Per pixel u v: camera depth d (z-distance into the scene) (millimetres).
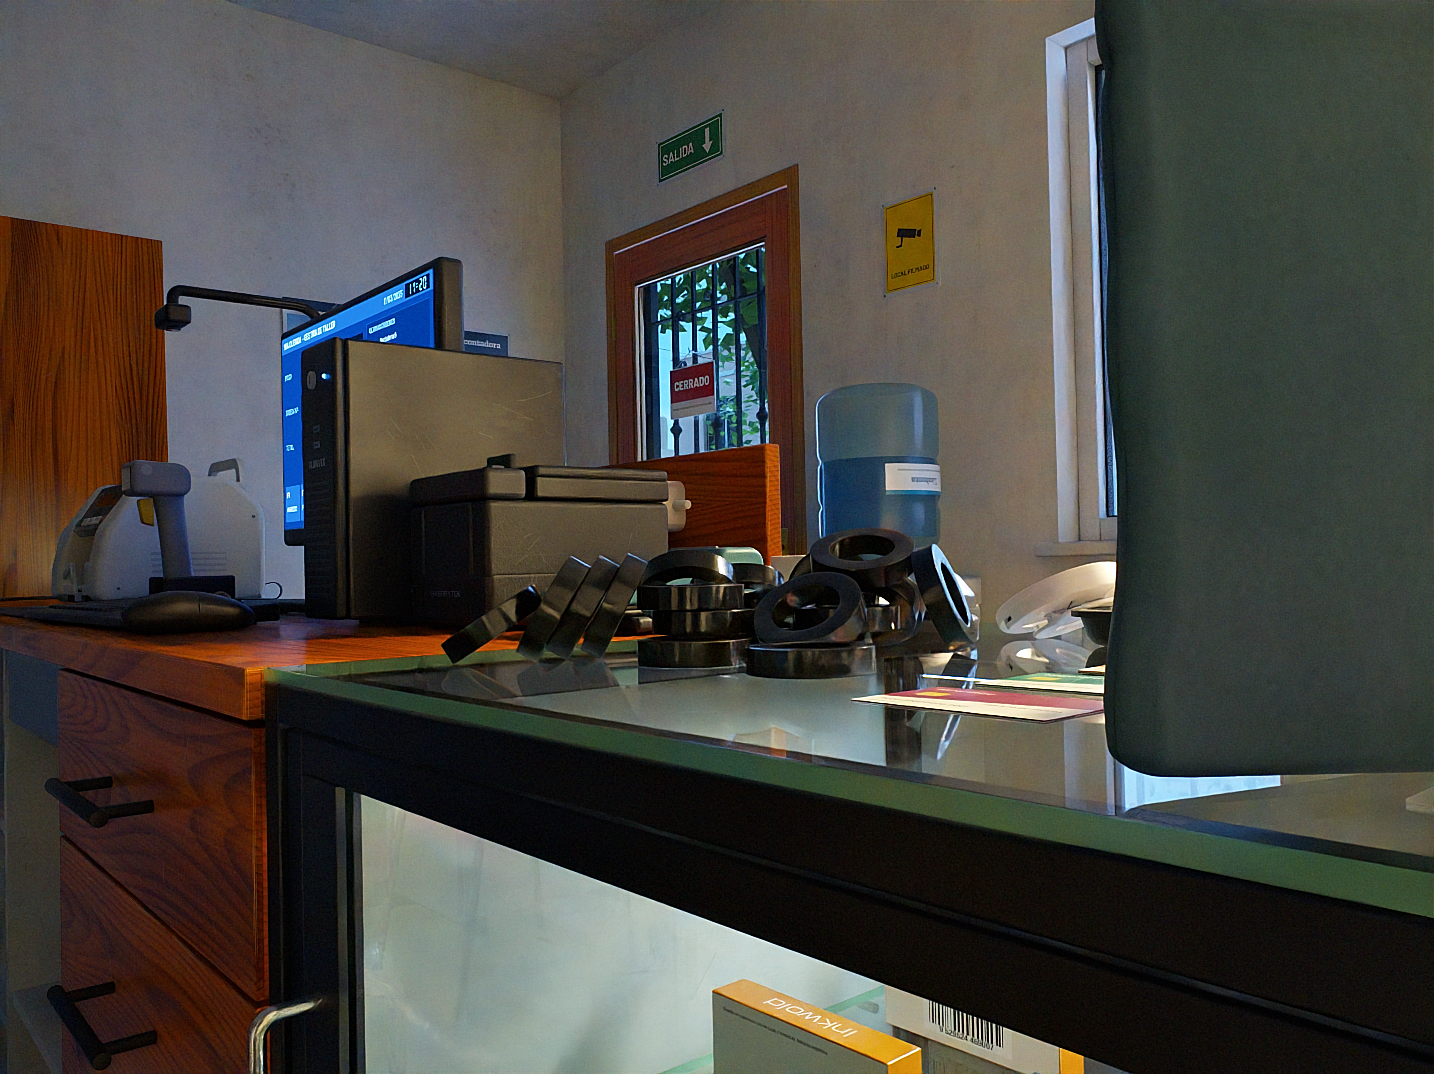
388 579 1050
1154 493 248
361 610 1032
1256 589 248
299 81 3241
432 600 980
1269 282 250
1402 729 250
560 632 611
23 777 1451
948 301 2561
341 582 1021
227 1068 671
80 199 2866
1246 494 248
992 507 2472
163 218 2993
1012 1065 766
